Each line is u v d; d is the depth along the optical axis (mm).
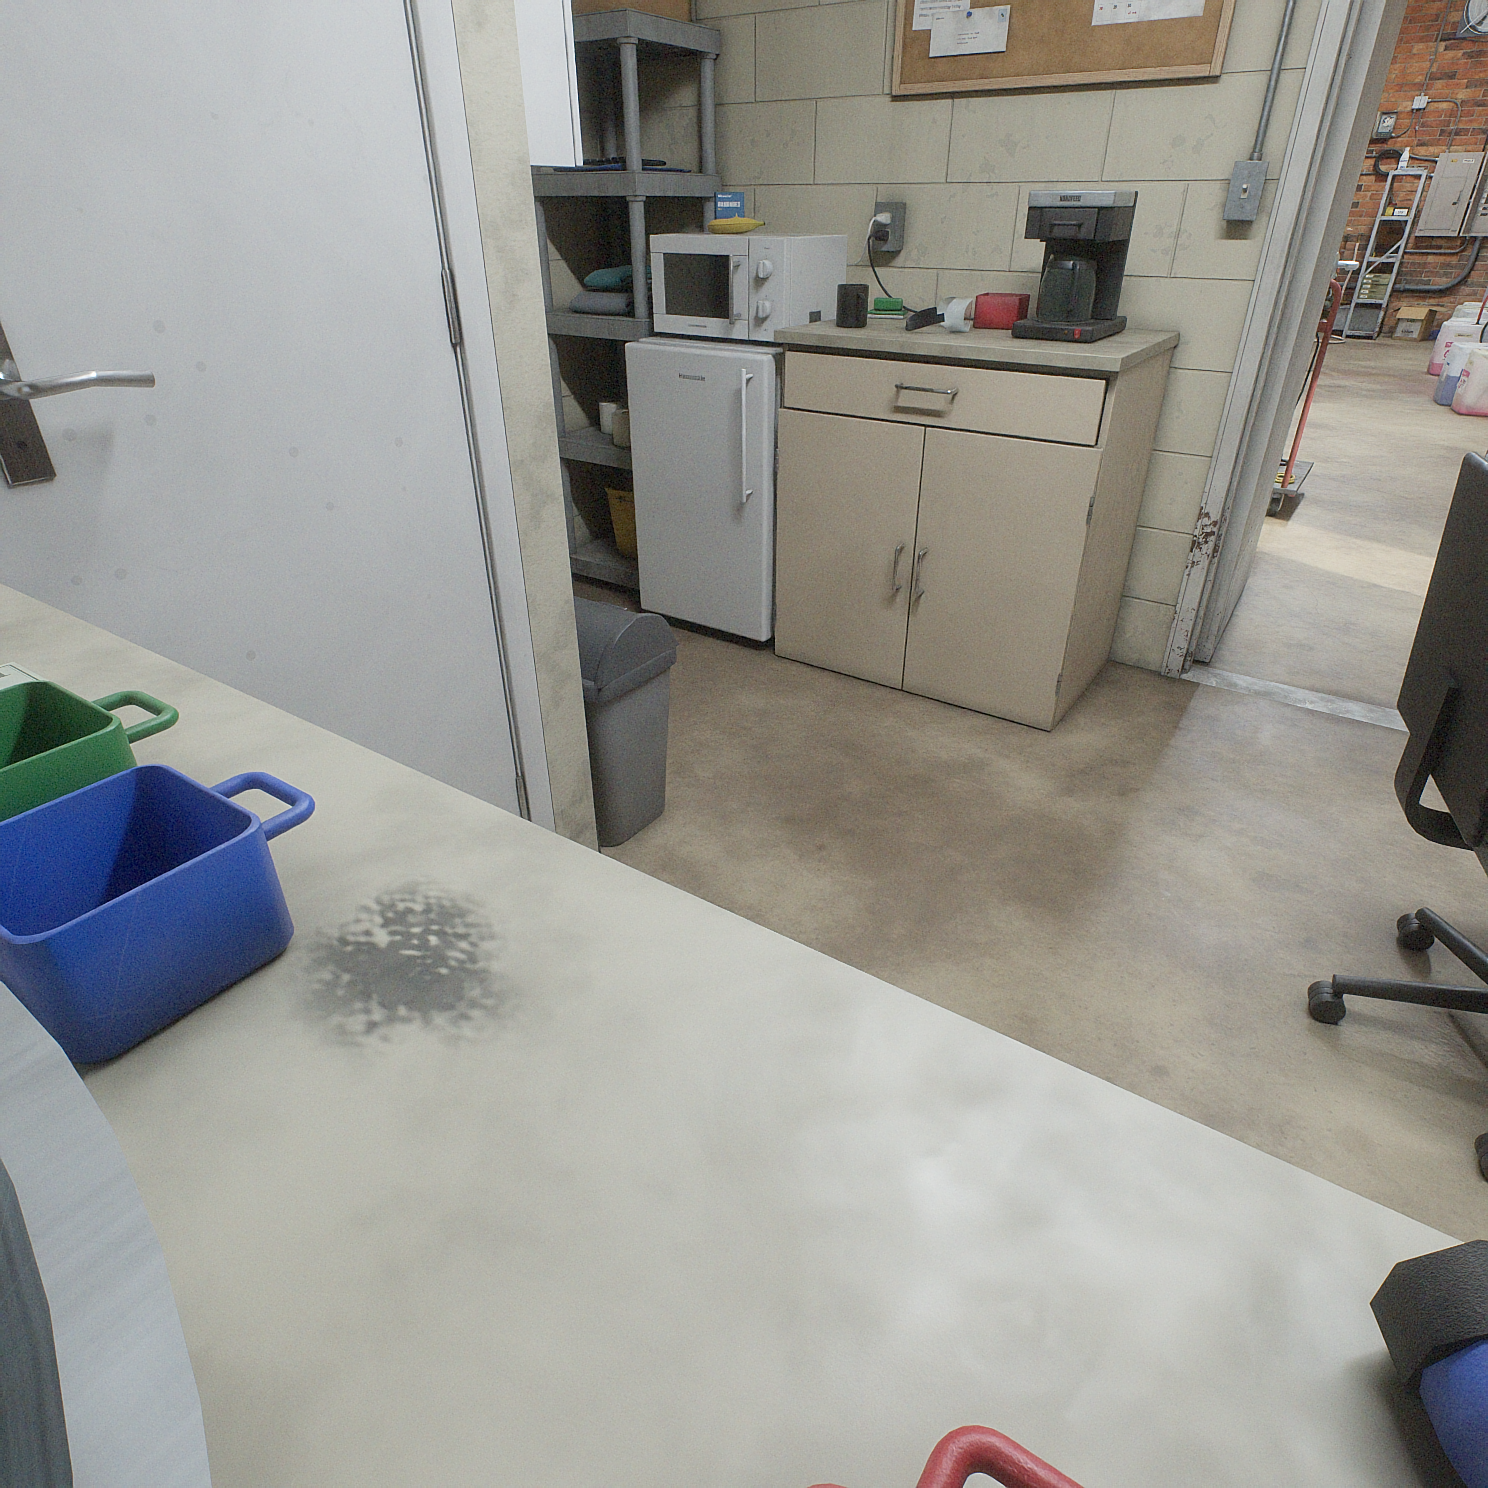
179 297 997
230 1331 258
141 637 1061
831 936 1720
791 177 2696
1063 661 2291
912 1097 326
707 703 2523
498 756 1592
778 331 2333
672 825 2027
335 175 1097
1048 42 2206
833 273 2563
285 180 1053
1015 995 1592
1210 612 2665
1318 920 1761
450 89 1169
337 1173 300
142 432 1004
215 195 999
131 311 964
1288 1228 285
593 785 1873
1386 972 1642
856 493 2411
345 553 1245
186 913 344
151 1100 325
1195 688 2607
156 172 949
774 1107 323
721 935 398
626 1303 265
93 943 319
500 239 1291
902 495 2341
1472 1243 231
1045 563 2207
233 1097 326
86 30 872
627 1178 299
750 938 397
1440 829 1334
